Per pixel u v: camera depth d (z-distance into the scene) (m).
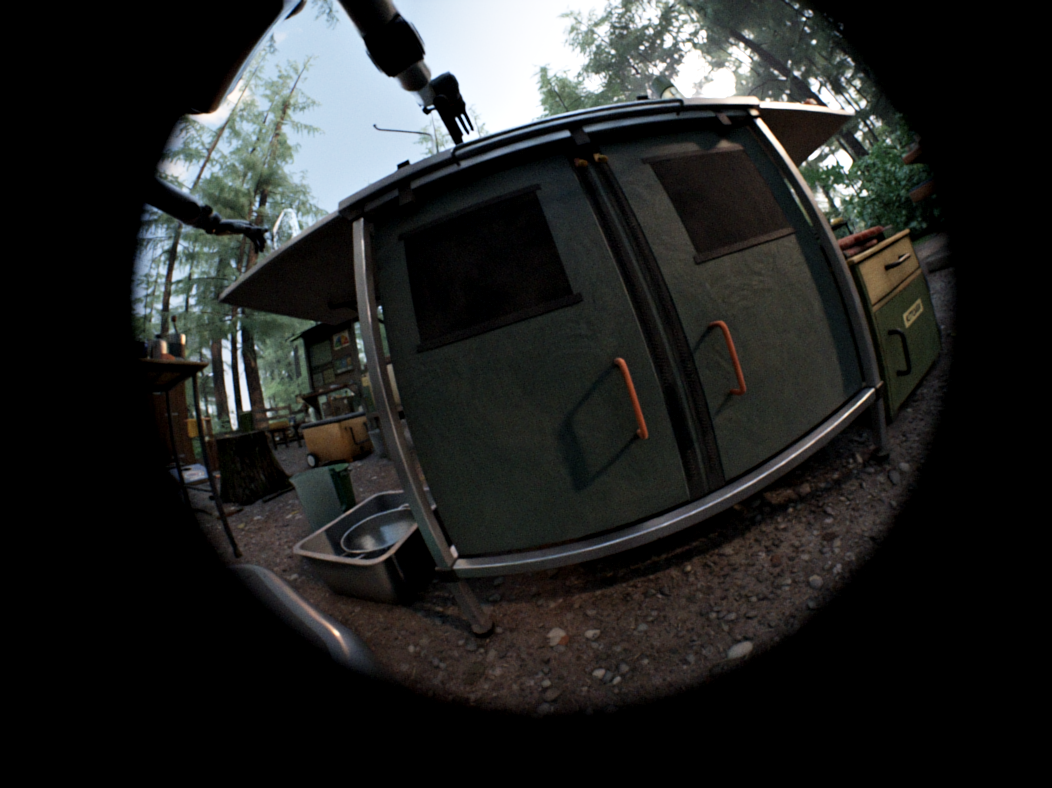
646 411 0.309
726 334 0.288
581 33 16.360
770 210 0.345
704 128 0.422
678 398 0.309
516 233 0.363
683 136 0.380
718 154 0.369
